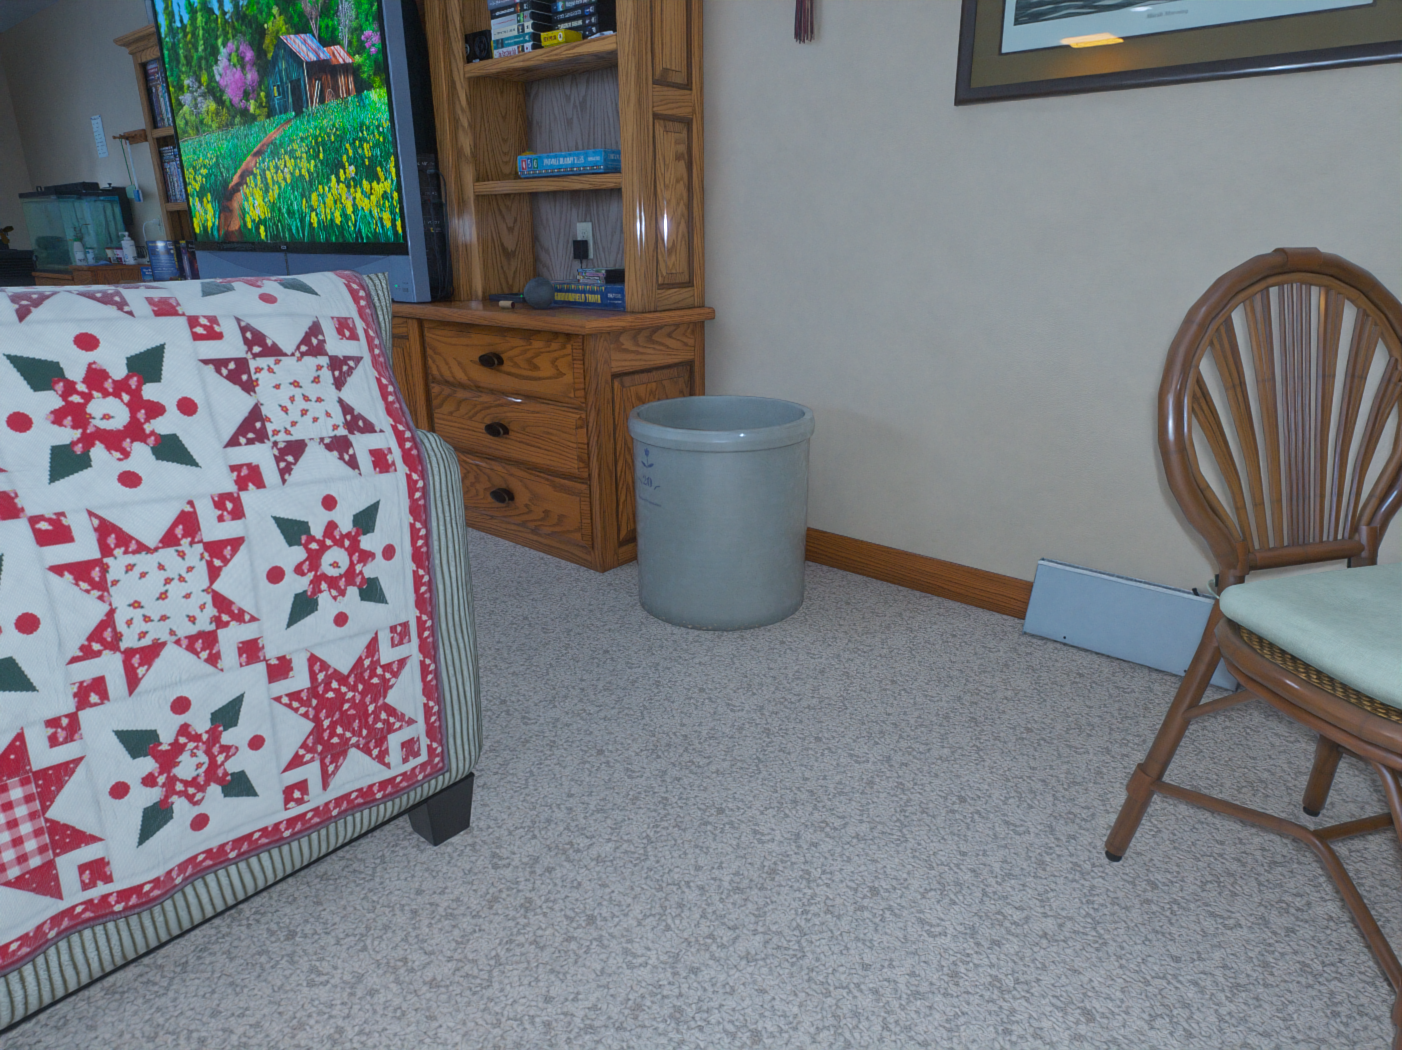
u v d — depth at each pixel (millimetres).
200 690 1029
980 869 1357
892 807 1504
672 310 2517
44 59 5829
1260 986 1145
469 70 2672
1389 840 1415
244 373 1057
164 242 4293
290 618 1098
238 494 1028
